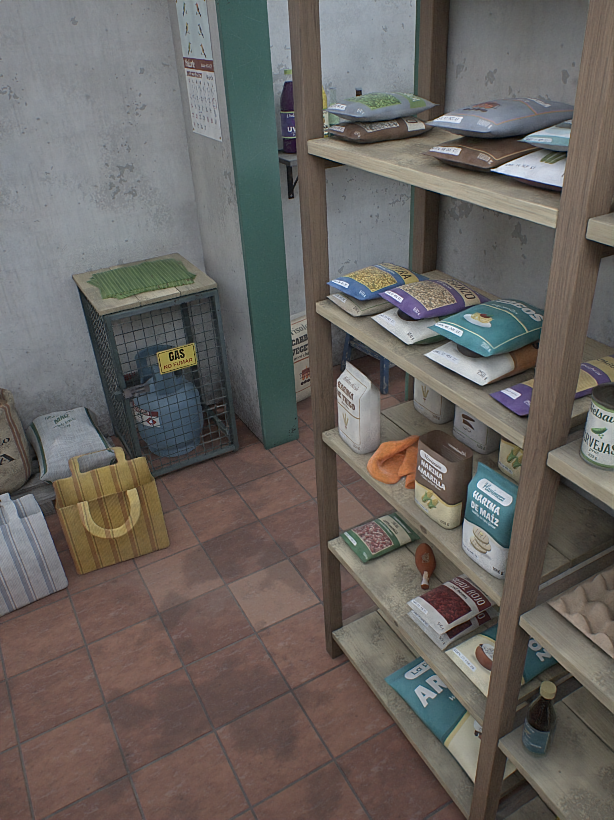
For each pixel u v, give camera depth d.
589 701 1.378
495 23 1.214
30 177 2.567
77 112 2.546
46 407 3.017
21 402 2.949
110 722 1.948
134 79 2.591
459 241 1.480
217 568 2.451
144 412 2.734
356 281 1.359
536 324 1.099
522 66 1.190
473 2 1.244
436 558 1.745
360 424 1.492
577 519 1.318
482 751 1.390
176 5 2.454
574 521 1.313
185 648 2.155
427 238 1.520
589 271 0.813
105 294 2.578
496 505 1.131
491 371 1.086
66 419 2.827
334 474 1.719
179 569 2.457
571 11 1.074
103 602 2.340
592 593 1.139
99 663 2.124
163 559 2.505
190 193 2.899
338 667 2.064
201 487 2.864
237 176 2.420
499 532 1.141
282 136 2.897
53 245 2.719
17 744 1.905
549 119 0.963
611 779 1.242
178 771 1.812
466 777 1.628
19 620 2.291
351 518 2.645
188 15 2.387
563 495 1.381
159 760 1.841
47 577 2.346
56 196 2.642
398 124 1.207
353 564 1.743
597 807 1.201
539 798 1.577
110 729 1.928
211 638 2.184
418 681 1.782
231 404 2.919
